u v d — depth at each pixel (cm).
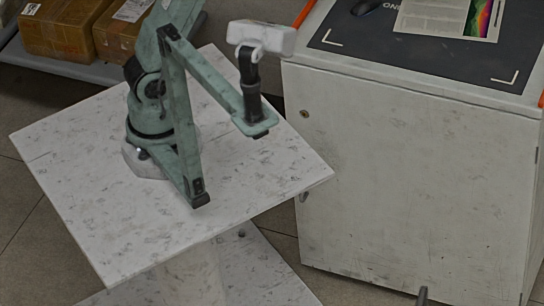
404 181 282.2
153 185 248.4
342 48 265.4
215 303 286.3
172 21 227.7
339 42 266.8
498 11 274.1
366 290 320.6
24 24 313.8
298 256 329.0
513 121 256.4
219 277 283.9
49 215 340.0
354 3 276.7
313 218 304.1
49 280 323.1
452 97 257.6
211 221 241.3
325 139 281.3
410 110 264.8
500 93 255.0
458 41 266.8
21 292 320.1
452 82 257.5
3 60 323.7
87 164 252.9
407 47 265.4
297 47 266.1
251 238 331.8
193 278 275.2
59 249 331.0
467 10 274.4
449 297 307.9
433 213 286.7
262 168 251.5
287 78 271.0
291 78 270.5
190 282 275.9
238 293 318.4
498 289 298.7
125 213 242.9
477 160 268.7
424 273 304.4
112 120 262.4
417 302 154.7
